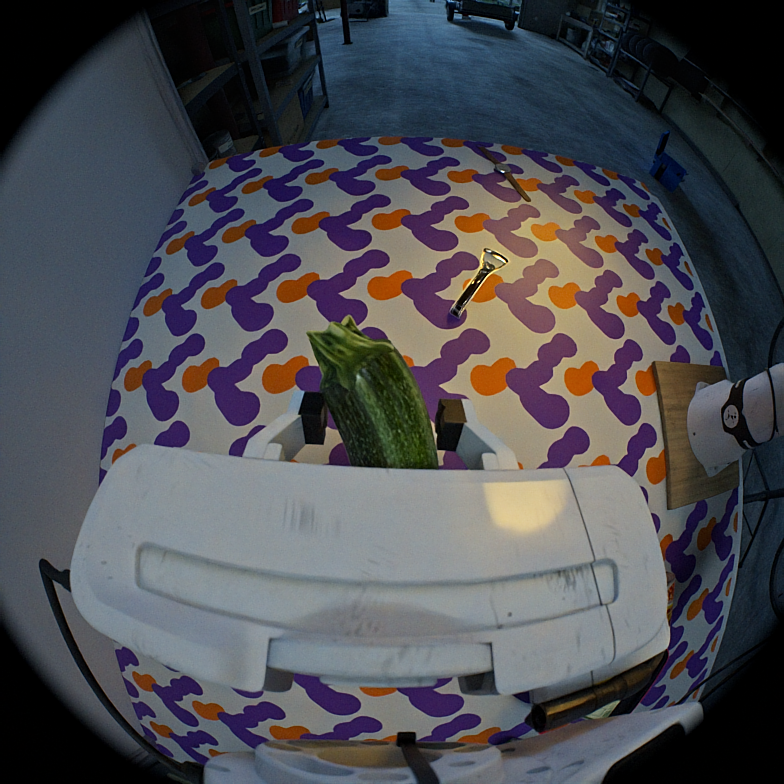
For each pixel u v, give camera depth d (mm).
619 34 2003
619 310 520
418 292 529
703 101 1457
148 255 571
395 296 528
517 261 549
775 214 1201
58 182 252
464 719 322
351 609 71
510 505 95
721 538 376
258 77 871
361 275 542
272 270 551
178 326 525
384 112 1884
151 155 477
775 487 997
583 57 3122
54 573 61
